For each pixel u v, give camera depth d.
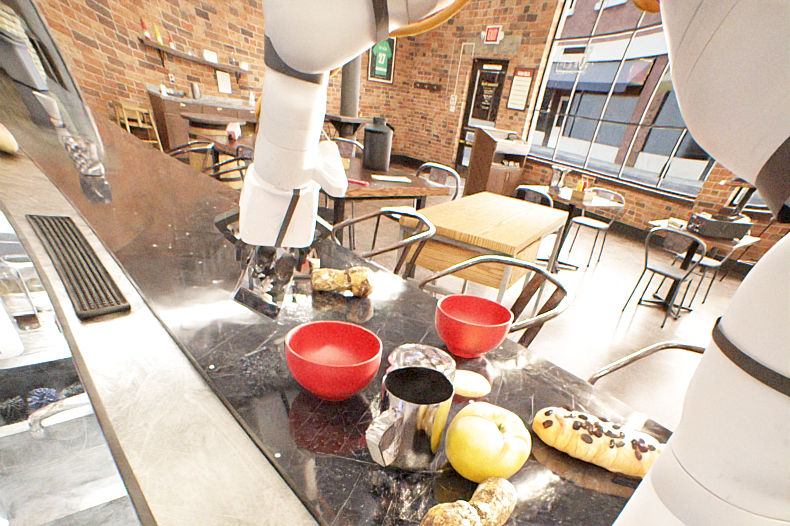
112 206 1.175
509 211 2.179
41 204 1.143
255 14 7.397
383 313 0.818
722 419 0.246
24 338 1.186
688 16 0.303
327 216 3.051
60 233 0.988
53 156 1.522
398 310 0.837
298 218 0.600
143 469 0.465
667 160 6.519
